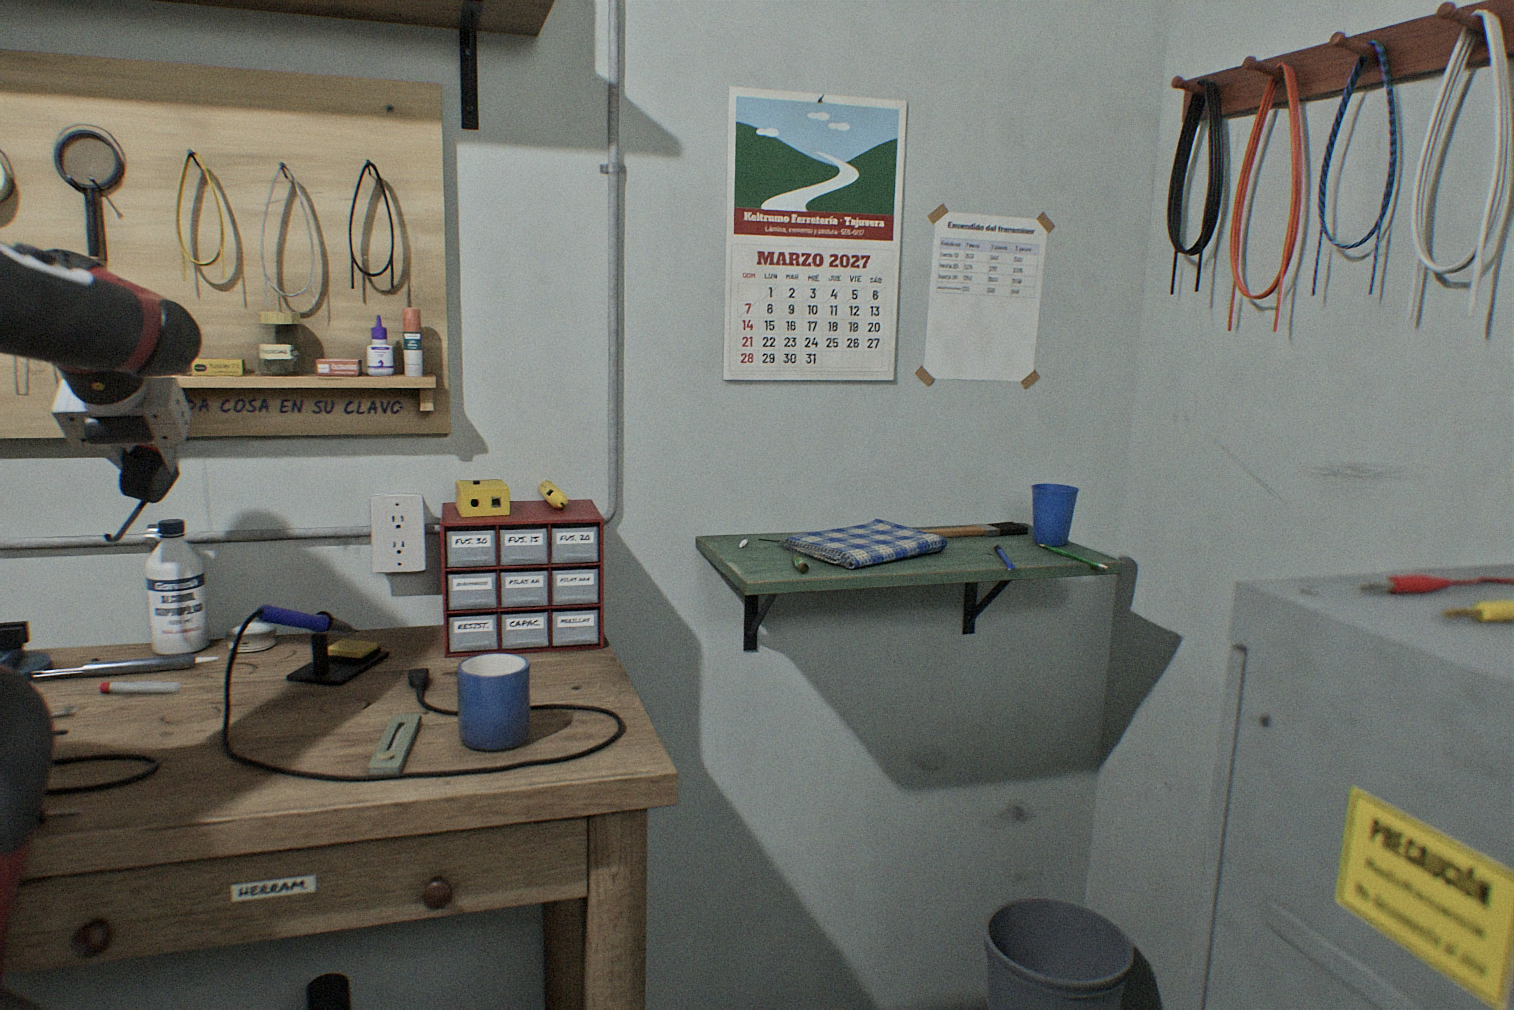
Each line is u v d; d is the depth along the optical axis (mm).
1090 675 2090
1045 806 2119
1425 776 716
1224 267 1761
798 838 1972
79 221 1436
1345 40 1415
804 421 1819
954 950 2123
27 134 1401
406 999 1813
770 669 1890
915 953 2097
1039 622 2032
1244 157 1654
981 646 2006
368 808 1098
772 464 1817
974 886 2107
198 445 1558
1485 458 1338
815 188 1740
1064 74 1834
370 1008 1798
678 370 1740
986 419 1918
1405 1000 733
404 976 1804
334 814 1089
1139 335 1975
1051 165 1859
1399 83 1438
